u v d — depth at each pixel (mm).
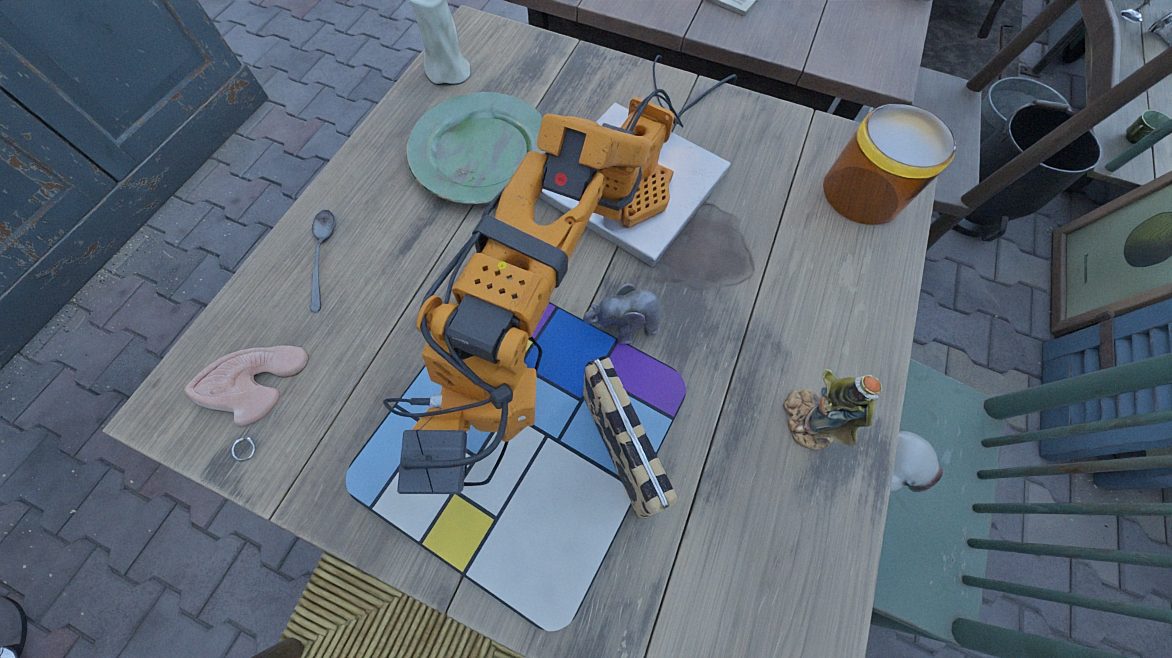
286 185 1542
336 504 446
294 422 478
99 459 1188
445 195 572
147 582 1075
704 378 499
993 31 1872
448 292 297
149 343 1315
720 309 533
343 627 659
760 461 465
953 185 982
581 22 787
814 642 404
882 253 565
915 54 725
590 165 334
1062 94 1737
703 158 599
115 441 1204
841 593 419
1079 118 766
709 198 597
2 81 1087
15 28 1078
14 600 1057
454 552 427
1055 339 1294
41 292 1297
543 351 507
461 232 573
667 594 418
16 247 1216
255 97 1656
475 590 418
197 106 1494
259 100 1674
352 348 511
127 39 1271
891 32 745
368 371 500
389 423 474
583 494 447
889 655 1026
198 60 1455
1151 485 1083
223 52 1506
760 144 634
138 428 474
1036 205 1306
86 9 1175
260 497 448
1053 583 1085
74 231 1315
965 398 795
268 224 1480
